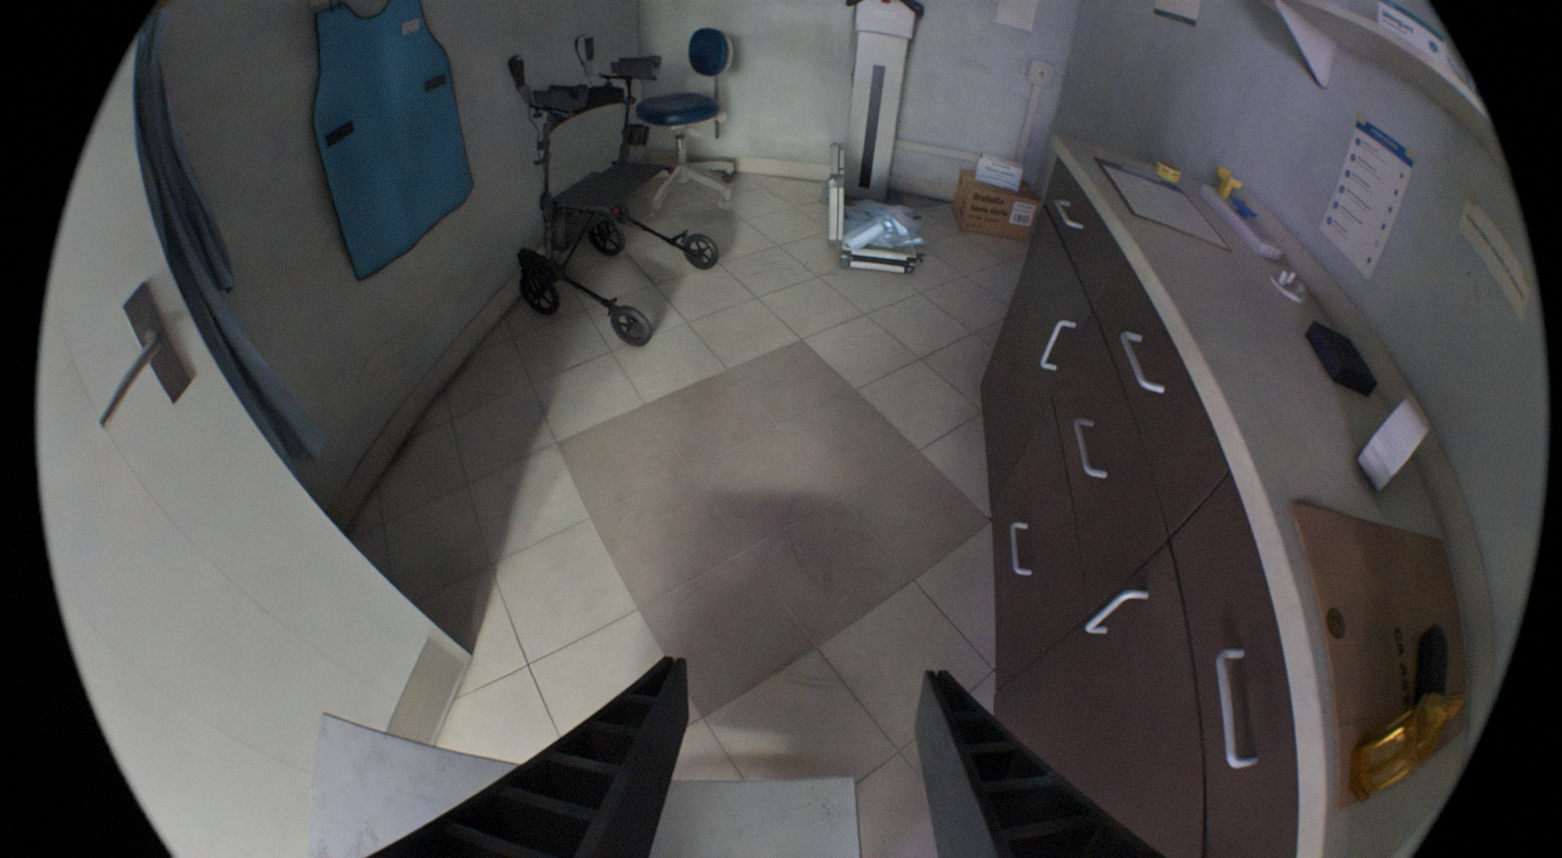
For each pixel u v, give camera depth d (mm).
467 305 1718
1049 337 1092
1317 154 643
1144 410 663
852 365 1825
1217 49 938
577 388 1684
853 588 1270
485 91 1483
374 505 1306
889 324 1998
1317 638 270
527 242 2013
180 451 343
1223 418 456
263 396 791
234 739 368
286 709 498
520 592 1193
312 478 1097
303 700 541
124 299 220
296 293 959
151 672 235
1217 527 459
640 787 58
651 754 64
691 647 1145
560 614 1167
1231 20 835
